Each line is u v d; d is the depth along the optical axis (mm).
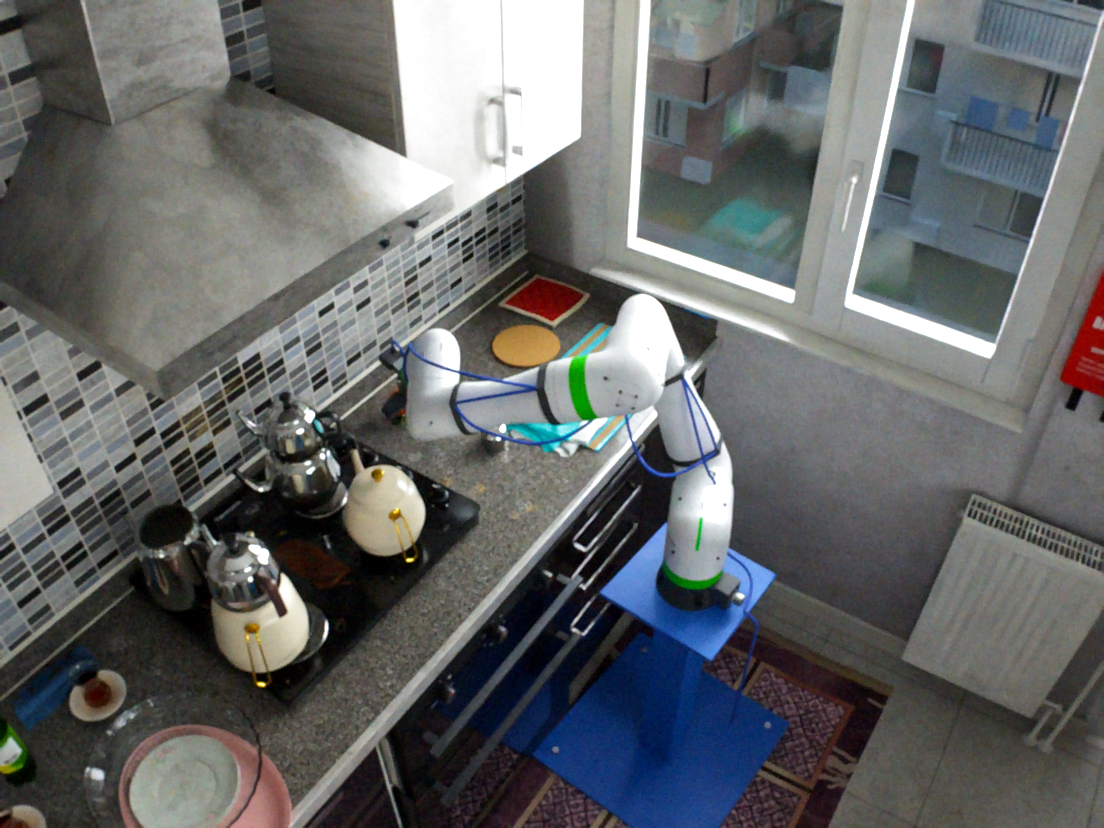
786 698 2611
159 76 1224
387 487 1706
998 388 2073
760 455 2607
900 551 2504
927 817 2318
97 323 1136
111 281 1138
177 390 1120
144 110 1225
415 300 2305
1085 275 1802
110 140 1188
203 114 1276
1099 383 1867
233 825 1401
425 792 1819
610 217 2479
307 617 1599
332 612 1697
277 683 1573
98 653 1649
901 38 1768
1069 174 1720
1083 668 2348
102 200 1173
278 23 1558
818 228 2144
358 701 1596
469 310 2502
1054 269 1844
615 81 2230
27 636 1595
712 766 2432
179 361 1106
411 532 1737
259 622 1485
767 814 2334
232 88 1323
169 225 1172
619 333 1734
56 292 1182
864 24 1813
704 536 1851
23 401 1432
